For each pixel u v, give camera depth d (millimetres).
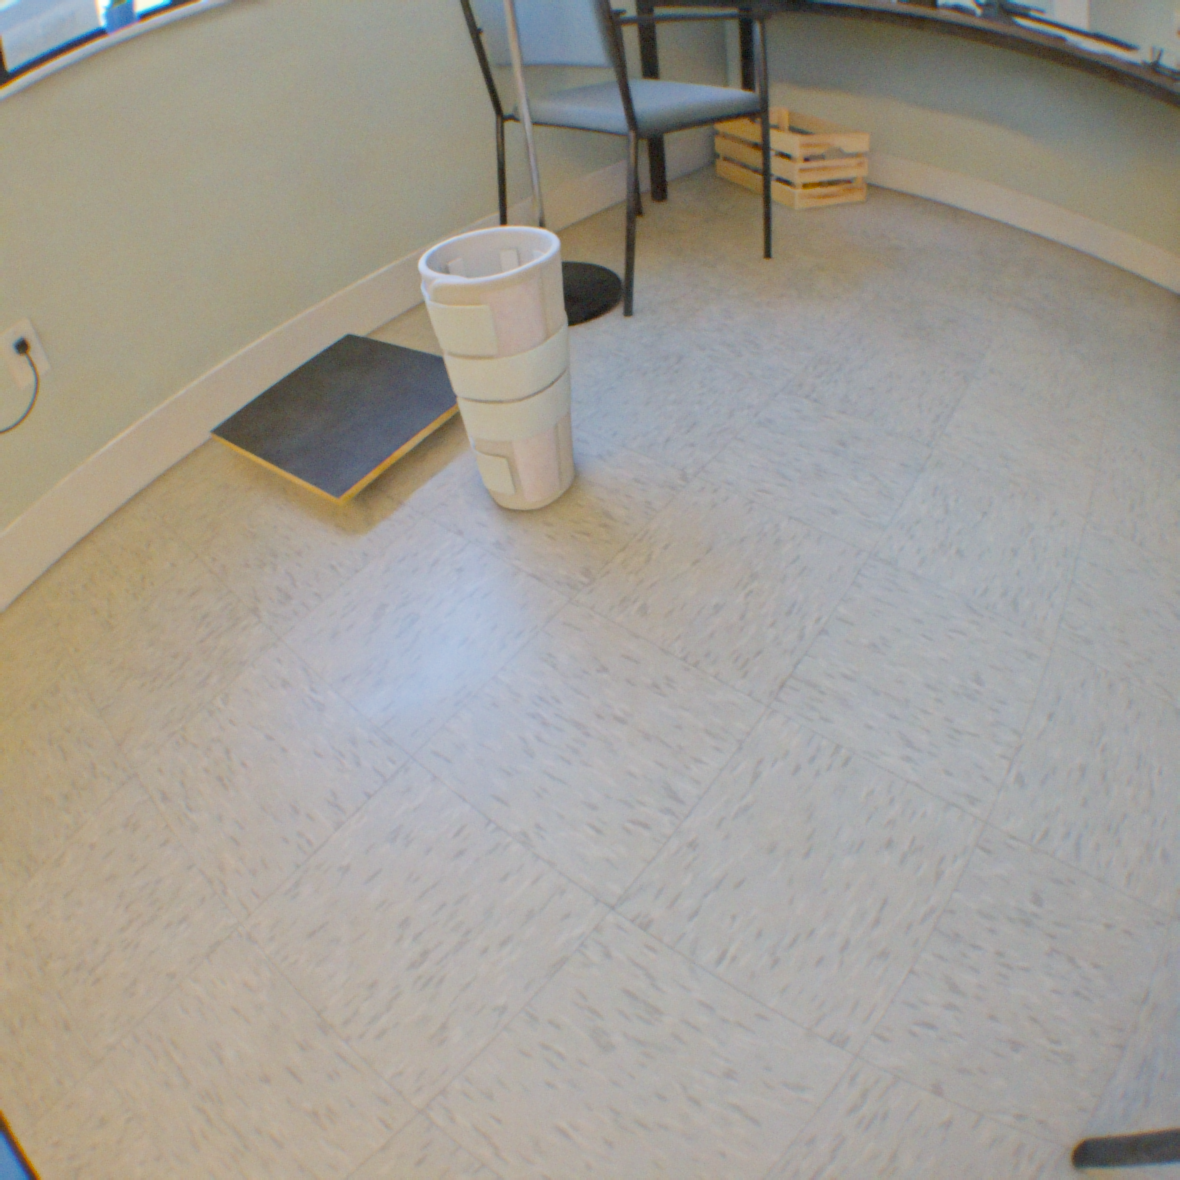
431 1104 538
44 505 1103
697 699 850
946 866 659
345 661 937
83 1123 460
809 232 1838
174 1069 540
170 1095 515
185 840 754
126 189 980
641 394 1302
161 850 743
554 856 728
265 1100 528
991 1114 452
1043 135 1638
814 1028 564
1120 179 1539
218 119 1054
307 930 676
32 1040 527
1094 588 886
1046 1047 486
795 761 777
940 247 1761
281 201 1271
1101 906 578
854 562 973
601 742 822
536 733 839
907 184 2102
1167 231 1523
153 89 907
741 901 671
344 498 1081
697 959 633
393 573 1044
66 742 863
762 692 846
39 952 621
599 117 1310
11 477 1028
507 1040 587
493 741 836
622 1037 583
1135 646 805
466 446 1242
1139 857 603
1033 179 1773
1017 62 1516
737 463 1142
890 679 835
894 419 1194
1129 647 806
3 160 738
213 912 687
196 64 945
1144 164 1438
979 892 630
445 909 692
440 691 892
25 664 980
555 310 902
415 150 1467
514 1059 572
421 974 640
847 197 2017
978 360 1322
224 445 1354
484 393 935
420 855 738
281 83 1114
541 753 819
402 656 936
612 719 843
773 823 728
